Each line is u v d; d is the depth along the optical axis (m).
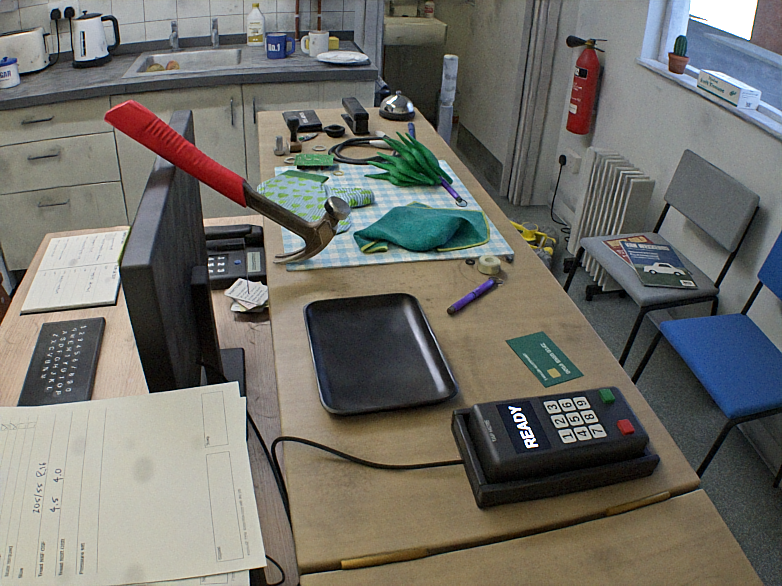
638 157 2.442
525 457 0.487
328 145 1.186
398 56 4.165
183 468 0.483
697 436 1.892
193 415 0.535
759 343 1.611
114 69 2.140
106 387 0.954
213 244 1.309
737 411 1.372
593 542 0.468
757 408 1.385
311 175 1.034
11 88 1.986
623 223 2.313
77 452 0.482
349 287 0.766
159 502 0.450
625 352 1.881
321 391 0.583
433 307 0.739
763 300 1.783
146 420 0.524
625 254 2.000
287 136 1.223
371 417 0.579
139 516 0.436
